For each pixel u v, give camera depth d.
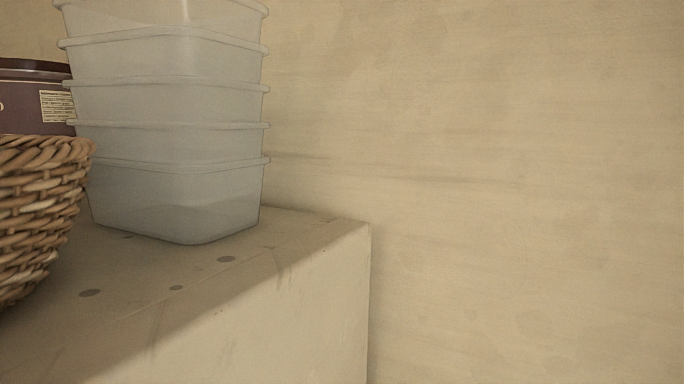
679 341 0.321
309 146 0.460
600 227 0.334
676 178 0.305
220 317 0.214
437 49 0.374
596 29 0.314
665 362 0.328
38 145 0.277
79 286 0.239
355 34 0.410
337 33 0.420
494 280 0.384
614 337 0.343
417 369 0.439
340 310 0.352
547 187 0.349
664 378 0.330
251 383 0.244
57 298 0.223
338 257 0.337
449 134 0.381
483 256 0.385
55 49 0.670
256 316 0.242
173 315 0.206
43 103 0.452
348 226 0.381
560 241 0.351
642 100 0.307
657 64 0.299
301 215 0.421
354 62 0.416
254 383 0.247
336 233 0.358
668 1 0.291
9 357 0.168
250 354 0.240
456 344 0.413
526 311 0.374
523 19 0.337
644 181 0.315
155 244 0.318
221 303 0.221
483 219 0.379
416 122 0.395
